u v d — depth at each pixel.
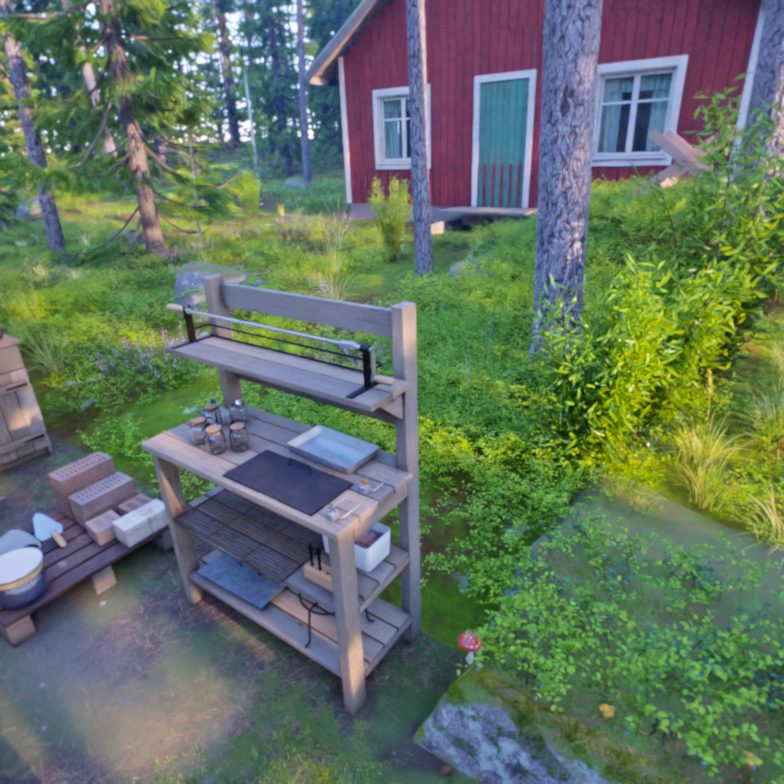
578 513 2.222
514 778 1.596
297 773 1.710
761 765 1.387
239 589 2.190
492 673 1.683
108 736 1.841
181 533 2.232
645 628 1.798
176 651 2.149
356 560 1.870
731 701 1.439
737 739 1.454
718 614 1.867
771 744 1.427
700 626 1.651
